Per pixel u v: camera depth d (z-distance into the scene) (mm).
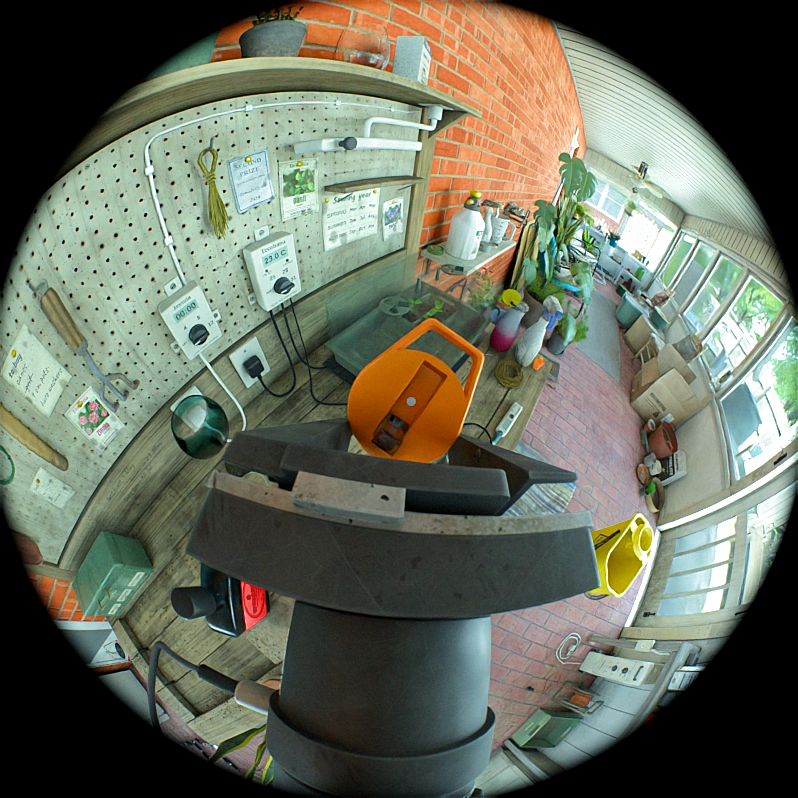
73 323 109
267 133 191
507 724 429
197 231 234
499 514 75
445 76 257
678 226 1801
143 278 200
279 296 419
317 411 555
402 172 460
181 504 390
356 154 339
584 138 1685
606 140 1287
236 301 381
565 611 914
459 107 261
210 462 456
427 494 51
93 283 124
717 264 911
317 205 374
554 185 1830
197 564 329
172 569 320
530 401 624
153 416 329
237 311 396
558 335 1902
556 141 1049
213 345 390
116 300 174
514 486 67
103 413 215
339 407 566
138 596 231
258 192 268
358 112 252
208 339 338
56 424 127
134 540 287
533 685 616
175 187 153
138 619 193
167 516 365
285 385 583
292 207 340
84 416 175
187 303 267
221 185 211
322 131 250
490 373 661
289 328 511
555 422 1650
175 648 195
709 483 755
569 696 471
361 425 139
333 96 193
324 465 52
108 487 242
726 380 806
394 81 153
